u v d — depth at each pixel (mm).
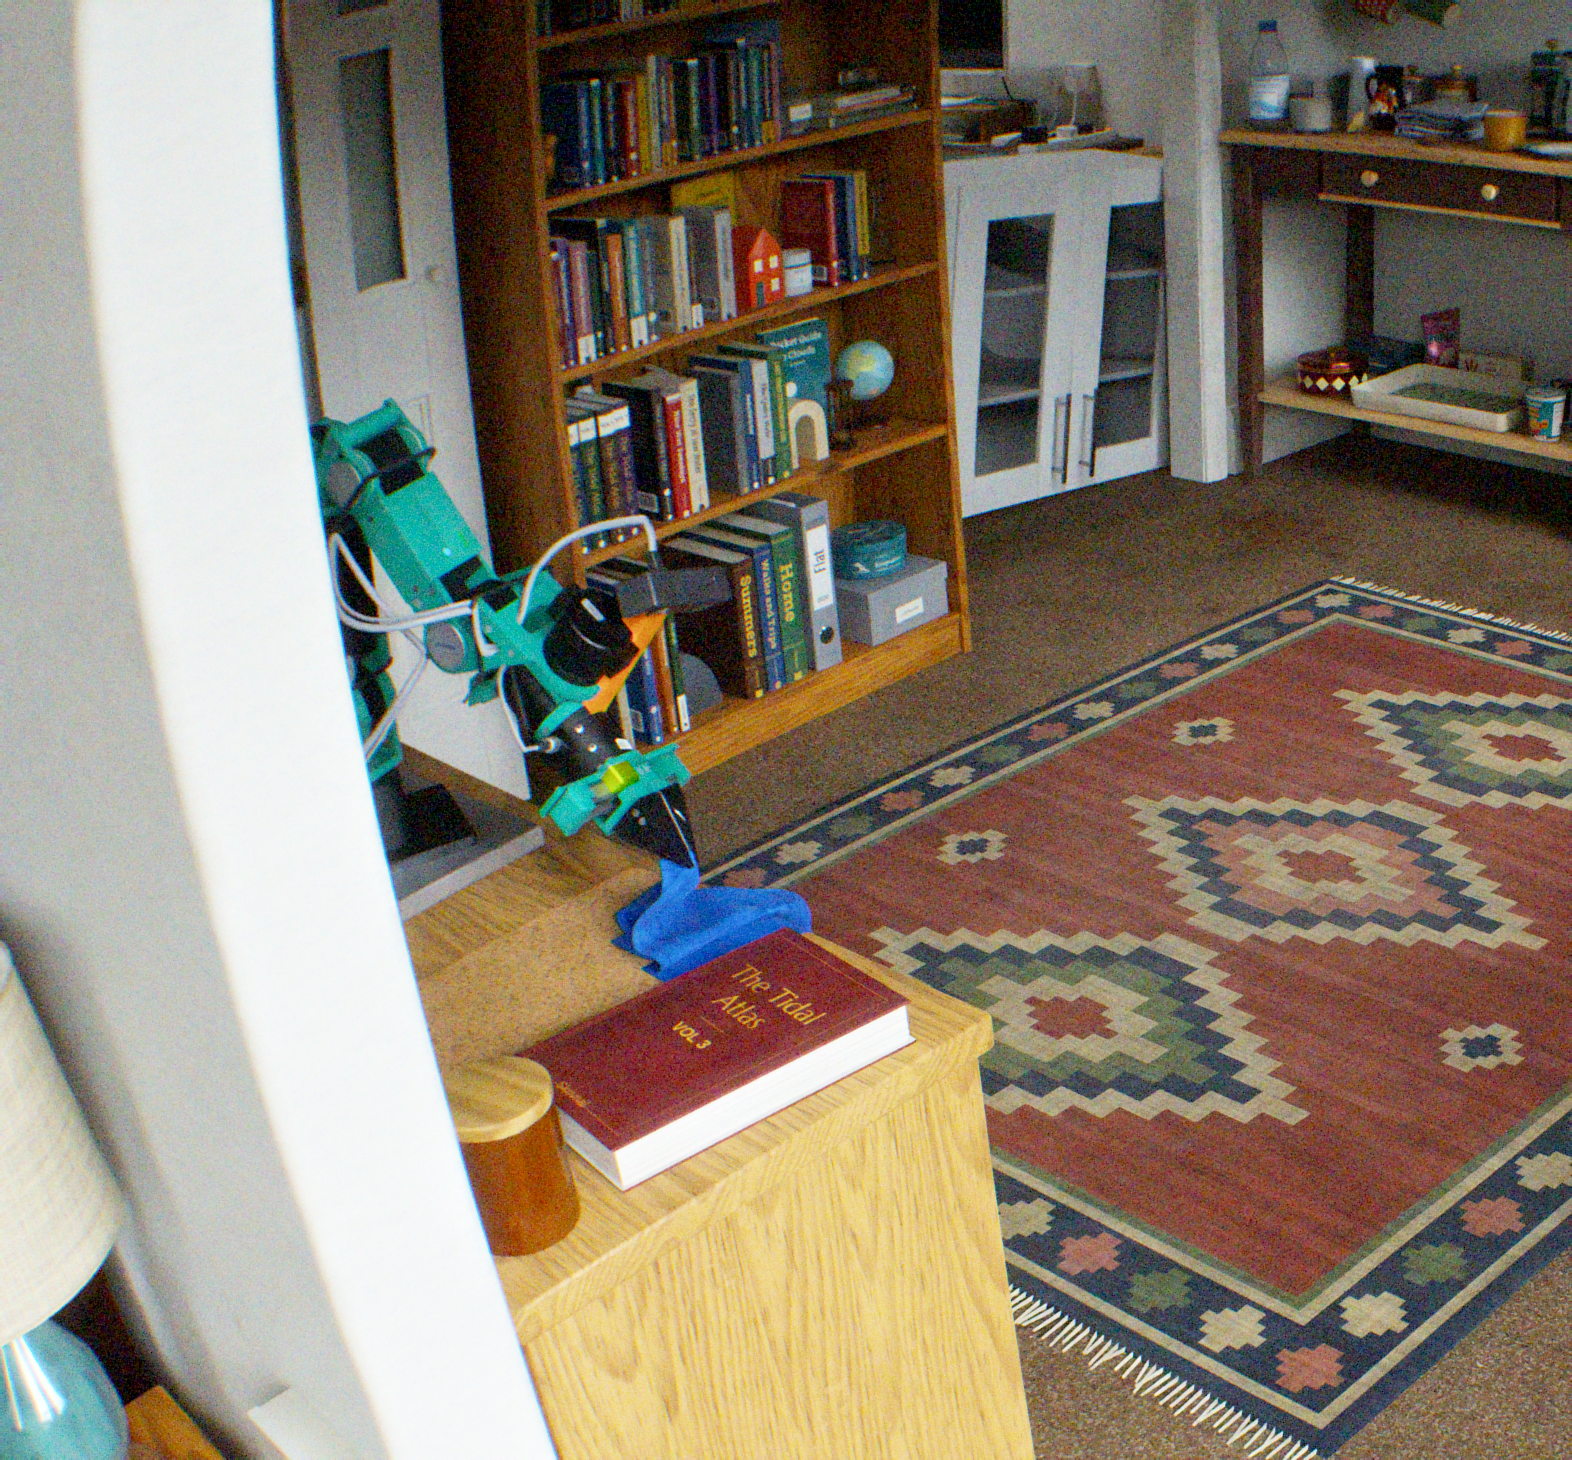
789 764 3572
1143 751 3593
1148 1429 2176
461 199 2962
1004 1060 2766
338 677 834
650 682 3393
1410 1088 2723
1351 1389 2229
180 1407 1241
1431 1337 2304
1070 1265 2401
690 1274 1242
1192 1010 2879
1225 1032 2832
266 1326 1050
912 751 3611
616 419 3155
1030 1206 2495
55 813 949
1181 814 3387
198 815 792
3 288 742
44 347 724
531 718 1420
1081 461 4756
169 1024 934
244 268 720
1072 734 3654
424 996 1401
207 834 798
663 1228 1199
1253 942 3038
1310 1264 2412
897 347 3748
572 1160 1244
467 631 1385
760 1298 1301
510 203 2883
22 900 1084
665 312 3191
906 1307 1426
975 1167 1446
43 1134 973
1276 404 4792
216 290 712
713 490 3460
